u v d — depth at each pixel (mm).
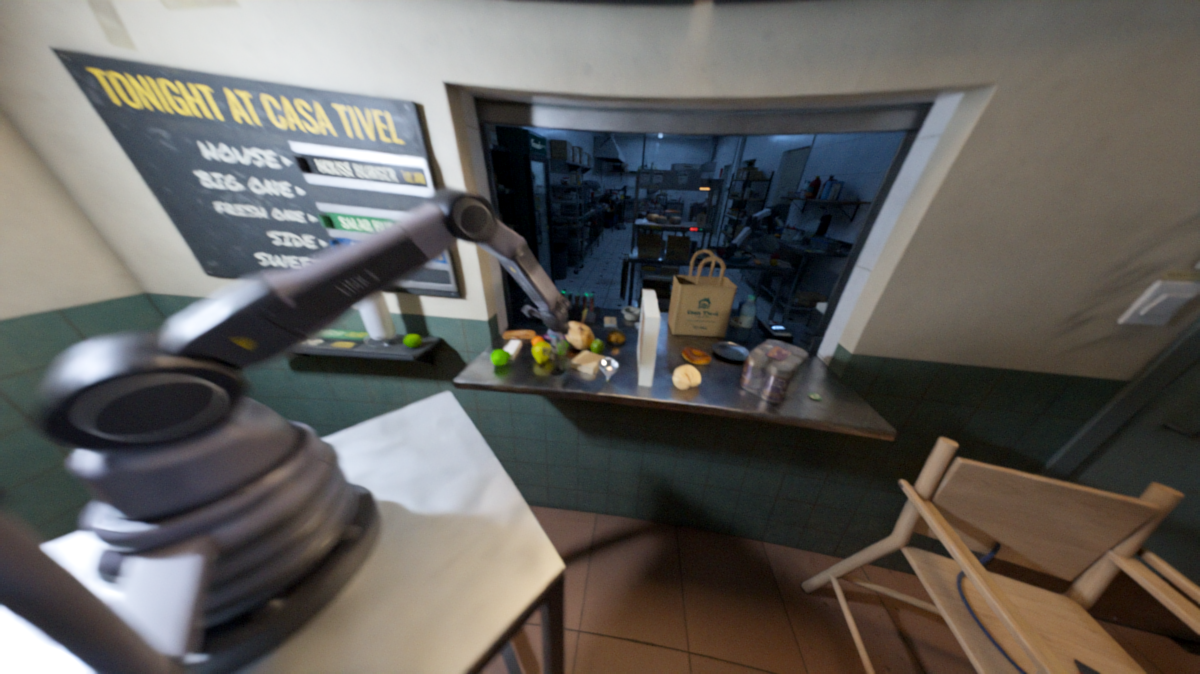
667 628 1221
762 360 934
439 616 461
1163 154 793
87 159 1038
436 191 495
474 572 502
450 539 542
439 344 1211
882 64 752
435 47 817
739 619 1261
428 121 885
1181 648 1391
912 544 1393
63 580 214
